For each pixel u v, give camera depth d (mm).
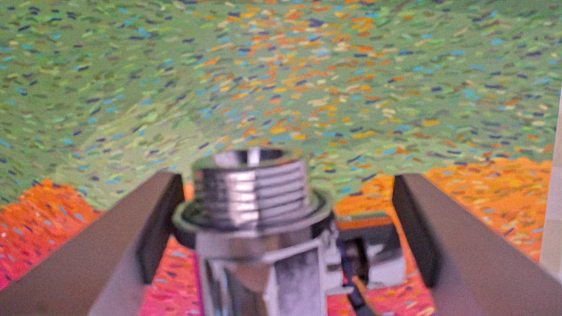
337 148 259
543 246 253
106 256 73
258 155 105
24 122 272
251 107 261
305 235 81
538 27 248
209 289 88
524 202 252
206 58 262
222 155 102
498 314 60
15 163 273
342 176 259
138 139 267
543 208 251
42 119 271
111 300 68
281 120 260
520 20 249
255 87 261
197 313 268
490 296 63
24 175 273
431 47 253
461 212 87
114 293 69
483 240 77
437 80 253
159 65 264
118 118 267
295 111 260
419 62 254
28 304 62
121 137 268
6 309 61
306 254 88
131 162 268
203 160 94
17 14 270
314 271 90
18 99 271
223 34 261
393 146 256
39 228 273
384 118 256
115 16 265
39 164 272
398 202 101
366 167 258
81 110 269
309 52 258
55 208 272
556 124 249
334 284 93
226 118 263
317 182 260
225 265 84
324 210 87
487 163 253
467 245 76
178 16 263
